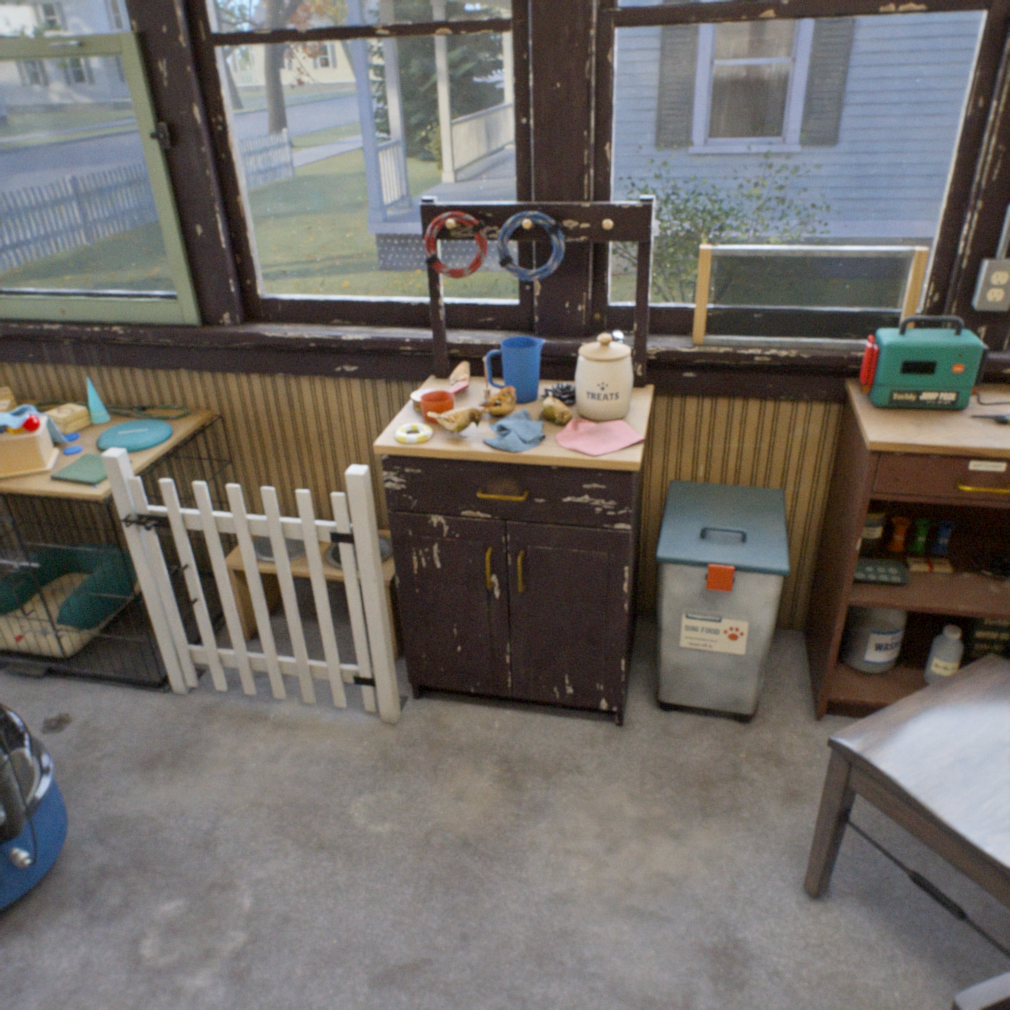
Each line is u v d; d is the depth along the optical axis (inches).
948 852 55.93
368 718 90.56
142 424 96.42
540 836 76.22
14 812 60.78
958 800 56.74
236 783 83.20
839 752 61.57
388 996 63.88
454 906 70.35
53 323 101.69
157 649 101.83
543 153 80.70
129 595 108.37
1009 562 82.12
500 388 83.71
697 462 93.11
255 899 71.68
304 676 89.10
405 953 66.86
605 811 78.40
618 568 77.28
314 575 81.71
